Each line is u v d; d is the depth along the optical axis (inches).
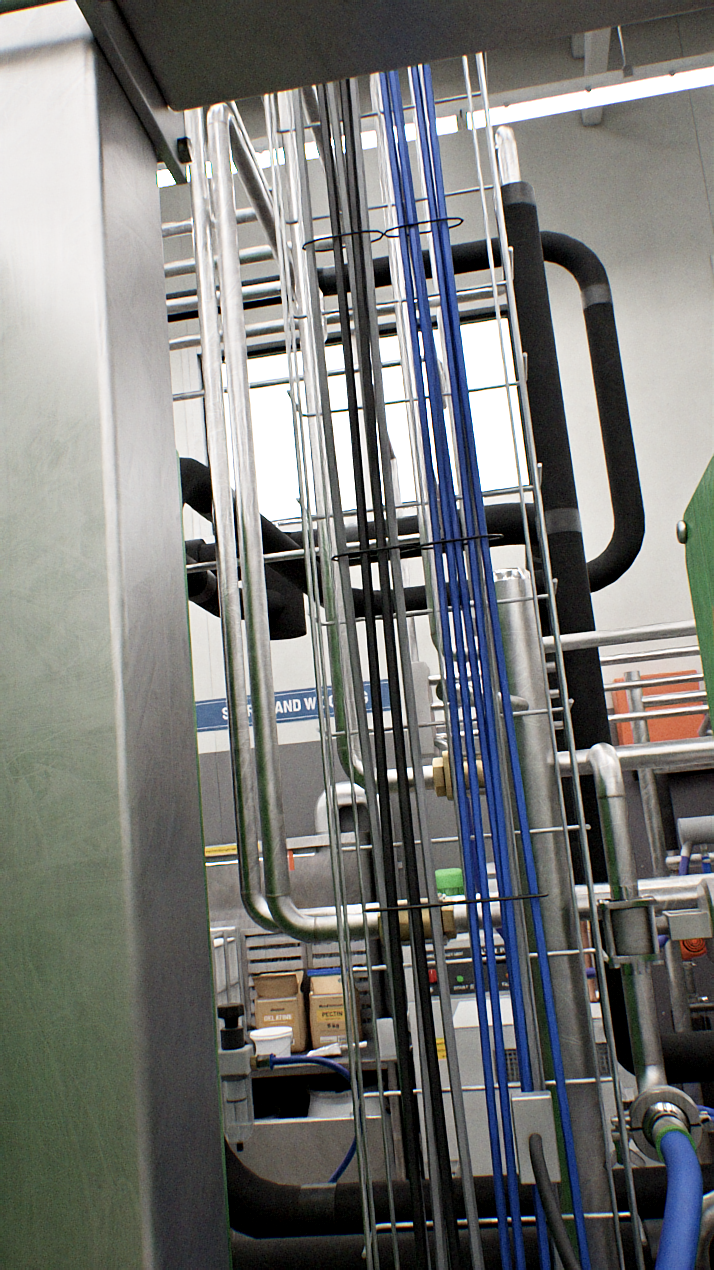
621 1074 109.27
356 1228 51.29
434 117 38.80
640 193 233.18
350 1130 124.86
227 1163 53.30
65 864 21.47
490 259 38.90
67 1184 20.35
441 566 35.96
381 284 99.73
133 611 22.87
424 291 37.89
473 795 34.26
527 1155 30.63
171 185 251.78
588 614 62.24
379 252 240.37
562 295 231.79
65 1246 20.15
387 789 34.74
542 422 64.35
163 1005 21.75
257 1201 52.37
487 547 35.76
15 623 22.57
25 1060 20.89
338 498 36.91
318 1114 190.22
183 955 23.33
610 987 58.26
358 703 35.59
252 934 213.36
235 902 213.09
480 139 241.46
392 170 38.83
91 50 24.97
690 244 229.34
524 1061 32.56
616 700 206.49
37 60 25.03
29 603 22.61
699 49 237.06
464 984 188.34
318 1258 44.97
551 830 35.15
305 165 39.43
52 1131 20.57
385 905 34.34
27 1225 20.33
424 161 38.68
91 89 24.74
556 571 62.71
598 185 235.04
